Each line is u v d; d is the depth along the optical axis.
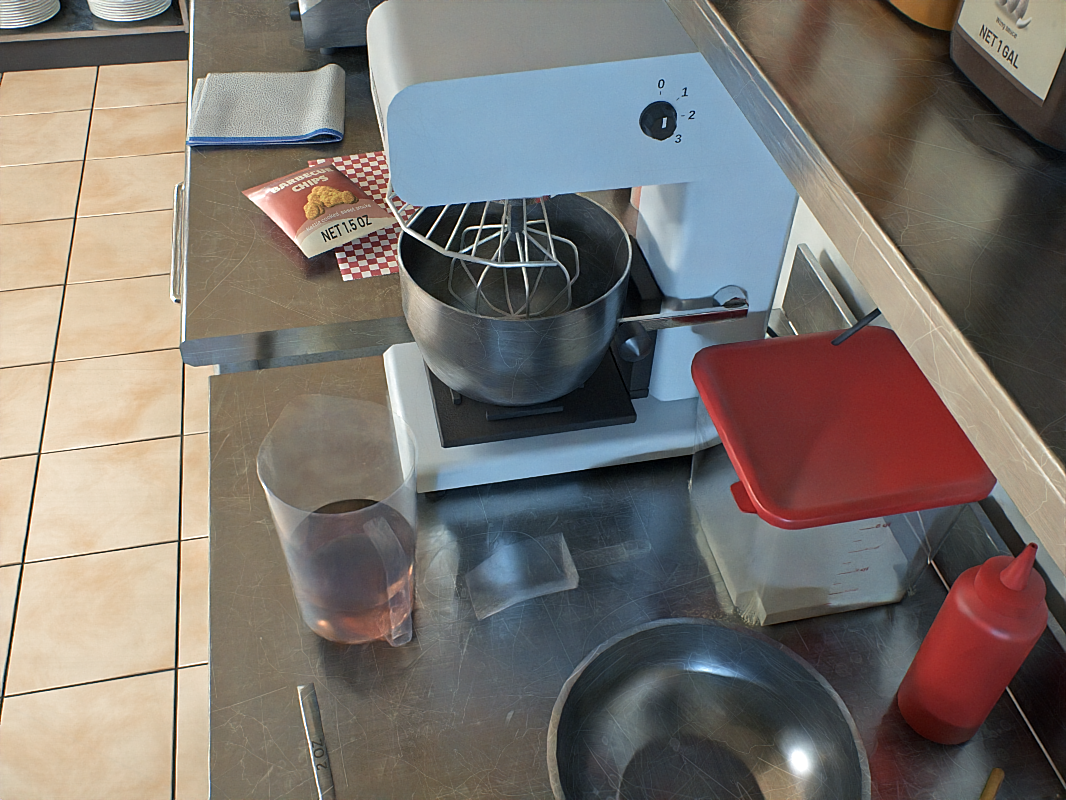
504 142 0.851
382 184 1.549
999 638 0.807
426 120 0.822
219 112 1.649
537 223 1.040
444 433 1.065
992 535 0.963
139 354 2.577
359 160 1.593
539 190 0.890
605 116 0.854
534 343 0.960
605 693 0.902
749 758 0.903
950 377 0.460
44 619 2.036
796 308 1.302
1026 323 0.455
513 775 0.889
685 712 0.923
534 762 0.898
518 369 0.981
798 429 0.932
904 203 0.518
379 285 1.382
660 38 0.848
